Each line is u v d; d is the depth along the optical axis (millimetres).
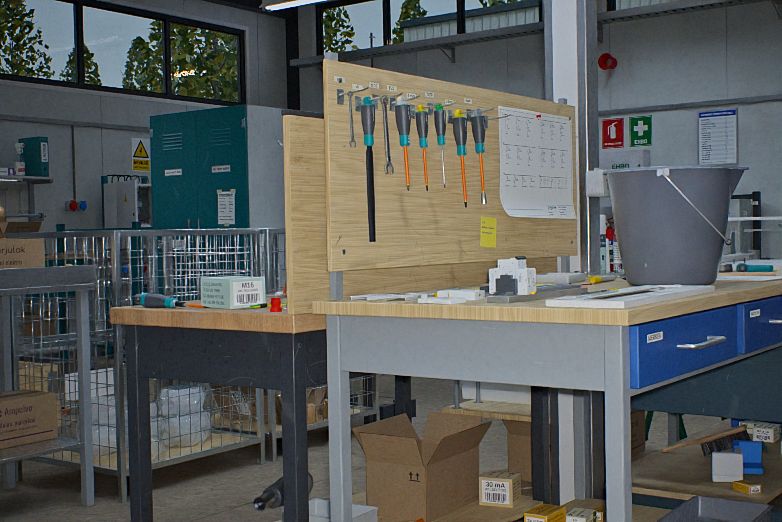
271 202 6826
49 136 8736
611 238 8816
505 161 2753
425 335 2041
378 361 2112
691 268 2385
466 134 2521
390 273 2486
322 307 2161
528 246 2860
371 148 2236
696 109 8507
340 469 2174
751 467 3339
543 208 2917
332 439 2184
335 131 2192
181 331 2462
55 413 4082
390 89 2347
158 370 2515
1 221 8098
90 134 9071
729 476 3232
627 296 1934
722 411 3072
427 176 2395
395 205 2363
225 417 5210
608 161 8815
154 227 7168
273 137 6841
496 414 3437
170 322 2435
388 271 2480
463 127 2511
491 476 3136
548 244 2953
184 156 6968
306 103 10954
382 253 2324
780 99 8108
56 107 8792
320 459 4745
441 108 2458
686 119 8559
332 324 2173
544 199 2932
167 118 7053
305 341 2314
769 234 8199
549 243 2958
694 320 2028
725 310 2172
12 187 8412
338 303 2135
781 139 8120
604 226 3236
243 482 4333
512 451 3721
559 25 3153
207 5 10182
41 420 4030
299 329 2224
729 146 8351
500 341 1942
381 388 6871
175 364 2479
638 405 3225
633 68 8813
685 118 8564
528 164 2855
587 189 3079
